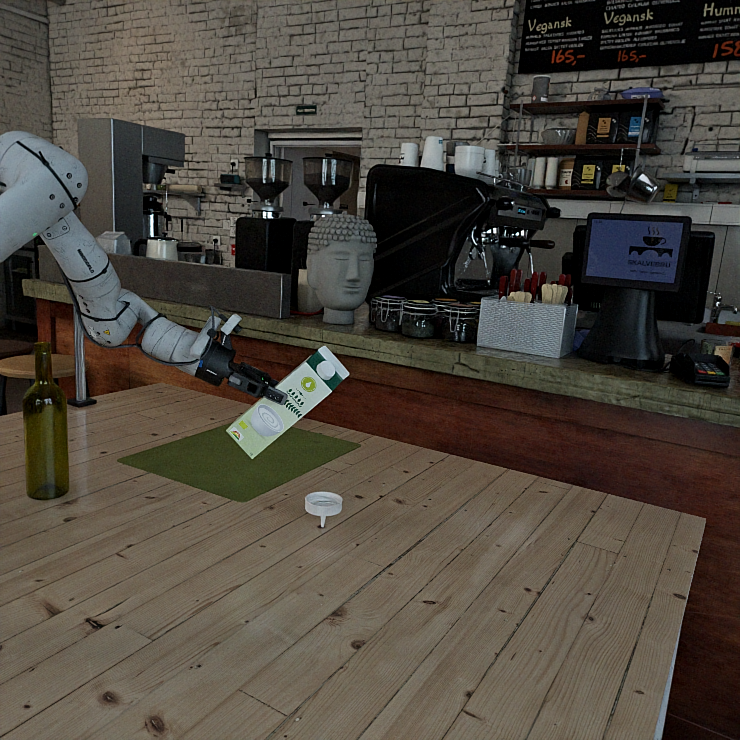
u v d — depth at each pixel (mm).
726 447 1580
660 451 1675
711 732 1698
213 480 1405
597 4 4175
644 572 1143
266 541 1157
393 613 967
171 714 746
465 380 1906
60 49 6909
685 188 4114
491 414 1898
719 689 1689
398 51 4969
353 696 792
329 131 5584
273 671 826
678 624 994
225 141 5966
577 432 1777
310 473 1485
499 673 852
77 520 1189
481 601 1015
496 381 1804
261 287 2262
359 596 1005
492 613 985
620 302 1814
